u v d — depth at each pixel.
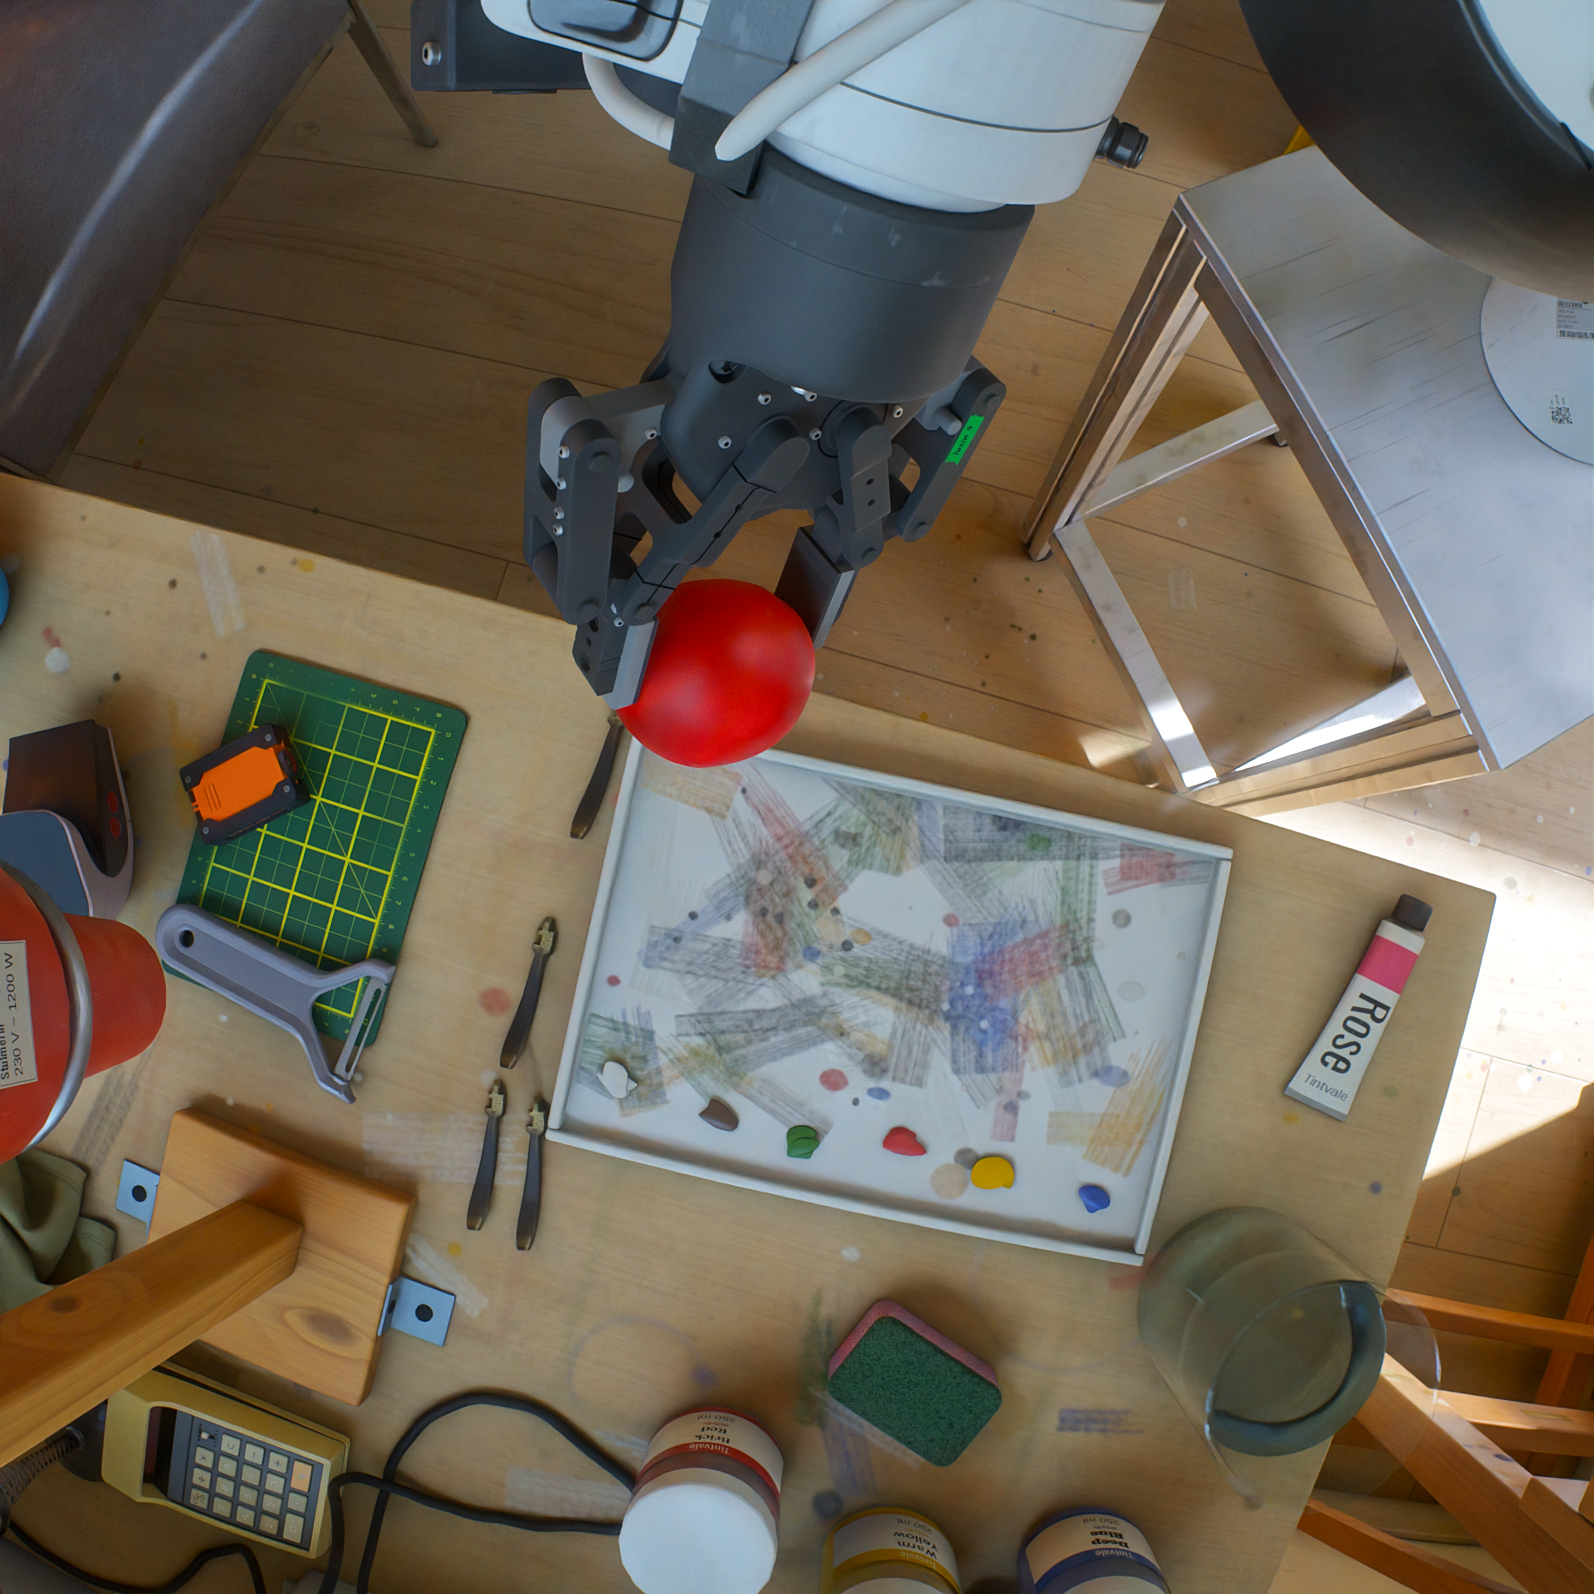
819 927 0.564
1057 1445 0.545
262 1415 0.539
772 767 0.571
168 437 1.407
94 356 1.061
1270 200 0.636
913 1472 0.546
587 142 1.424
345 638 0.592
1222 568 1.349
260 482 1.396
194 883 0.580
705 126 0.205
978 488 1.366
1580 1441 0.717
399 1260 0.555
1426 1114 0.553
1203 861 0.561
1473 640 0.609
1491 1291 1.261
